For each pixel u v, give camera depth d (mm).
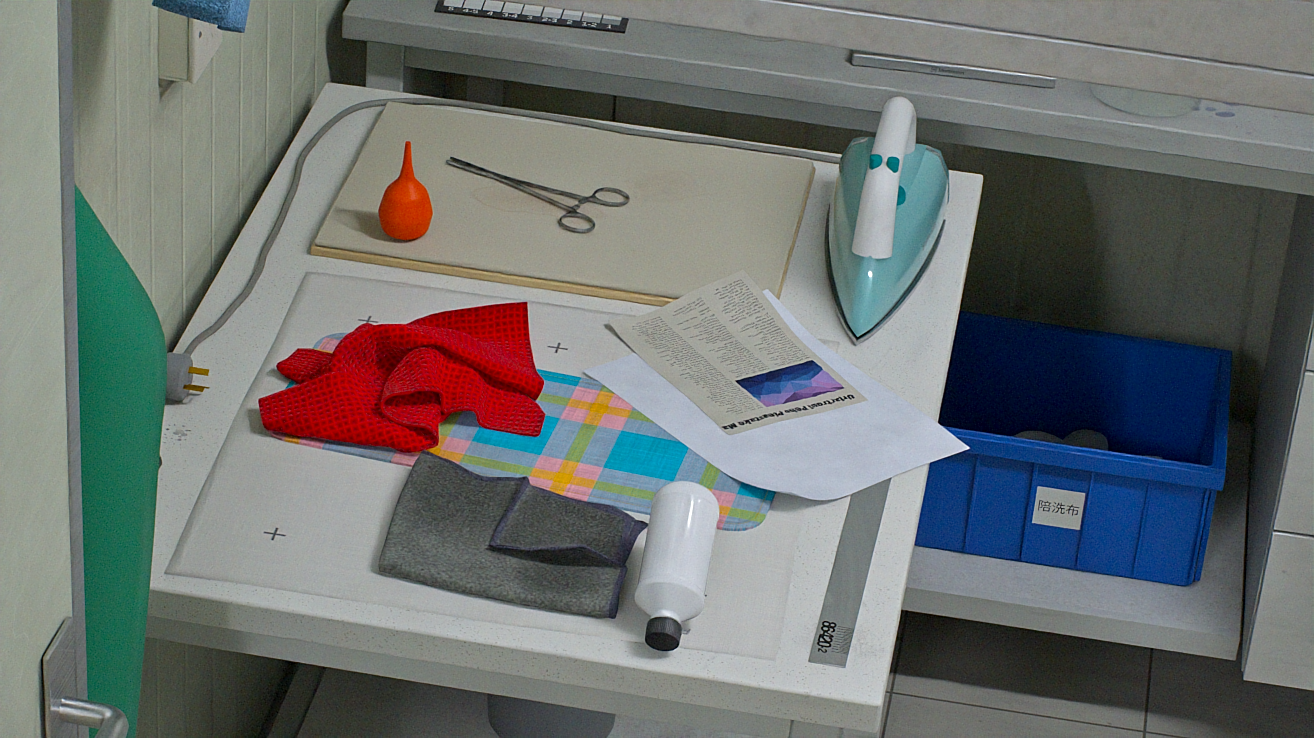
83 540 2503
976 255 4292
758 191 3346
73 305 2182
